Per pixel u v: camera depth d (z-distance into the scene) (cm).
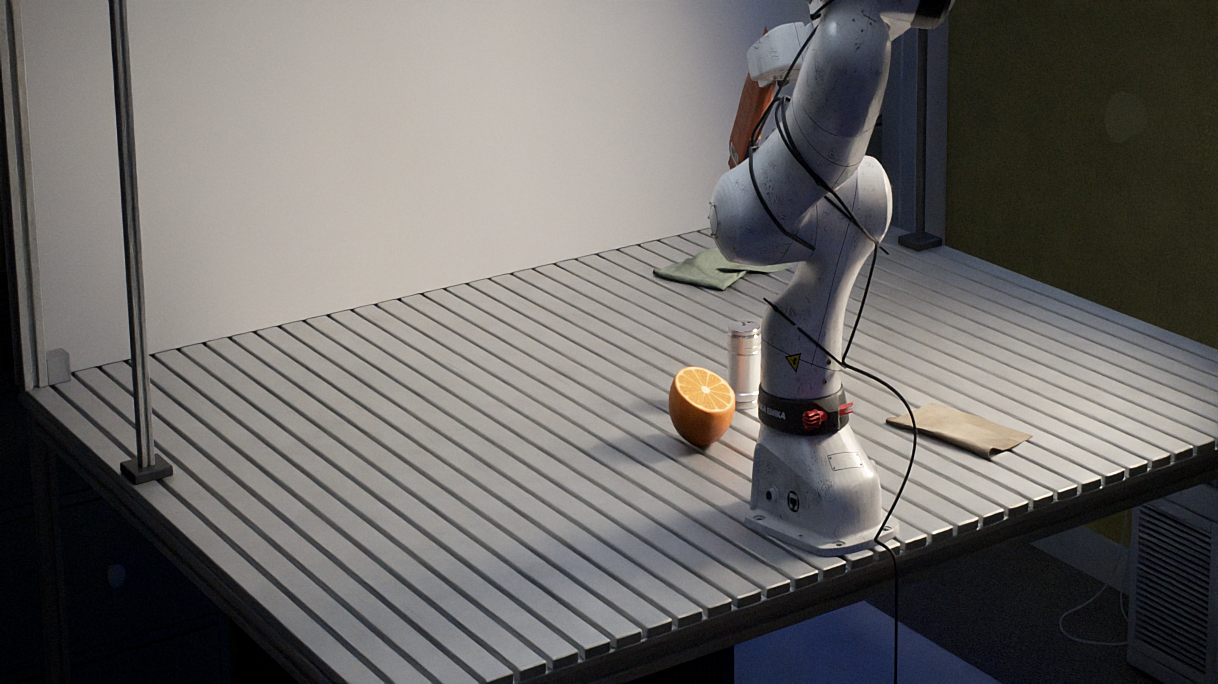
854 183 307.7
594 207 429.2
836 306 309.9
